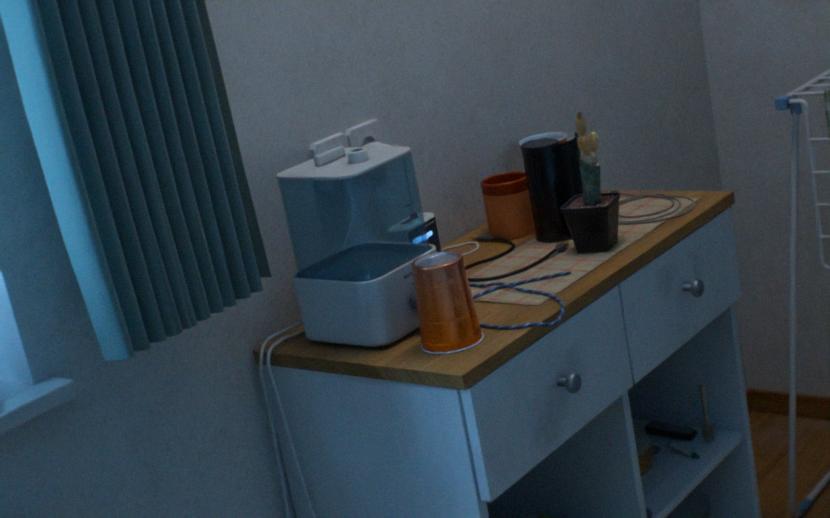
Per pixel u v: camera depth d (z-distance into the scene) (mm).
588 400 1979
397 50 2222
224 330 1940
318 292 1905
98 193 1592
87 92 1578
